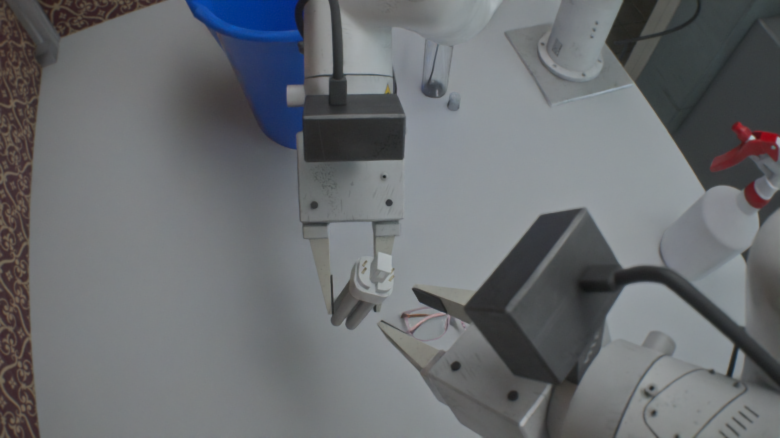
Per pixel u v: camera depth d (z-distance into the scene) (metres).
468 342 0.294
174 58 0.869
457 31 0.385
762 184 0.494
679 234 0.631
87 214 0.723
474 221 0.715
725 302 0.651
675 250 0.643
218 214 0.722
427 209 0.724
